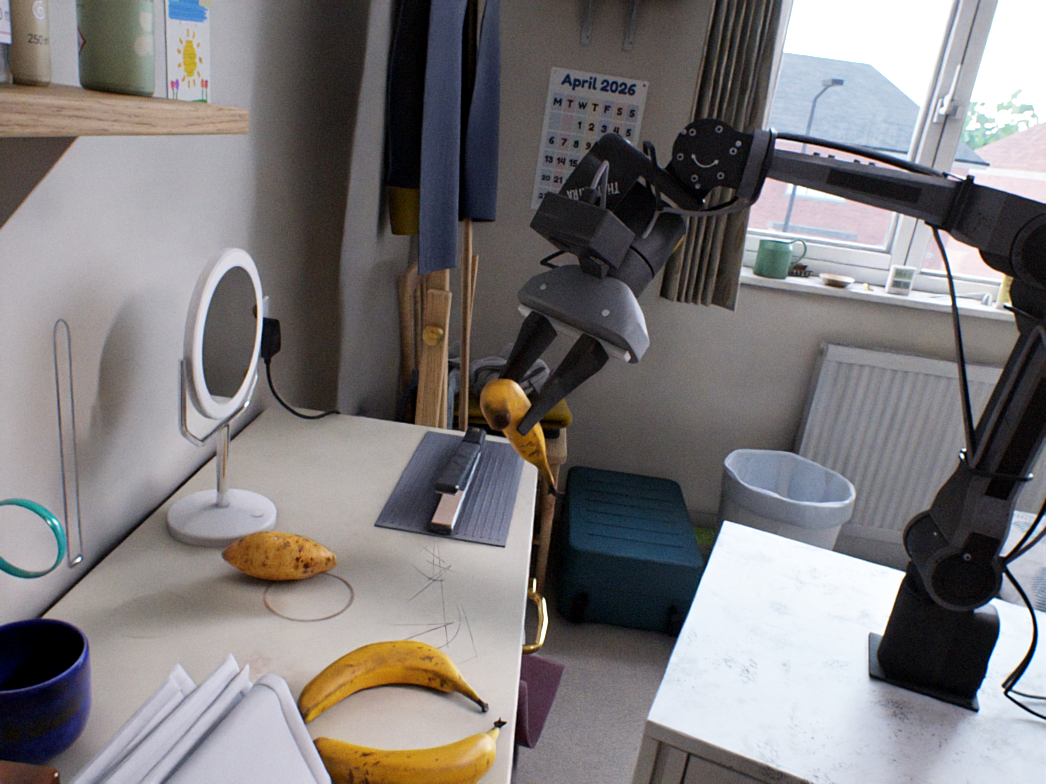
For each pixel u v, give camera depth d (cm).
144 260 84.5
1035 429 65.3
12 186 55.2
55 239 68.7
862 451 244.8
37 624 60.1
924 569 69.8
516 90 227.3
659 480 254.8
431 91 121.4
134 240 81.8
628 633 211.3
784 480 235.3
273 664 70.0
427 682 69.1
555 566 238.9
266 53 109.4
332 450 114.3
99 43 54.8
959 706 71.7
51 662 61.3
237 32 99.1
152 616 74.0
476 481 110.0
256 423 120.0
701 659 73.6
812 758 63.1
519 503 106.1
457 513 98.5
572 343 249.9
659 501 239.9
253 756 50.8
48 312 69.2
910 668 73.3
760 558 93.6
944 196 62.0
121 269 80.1
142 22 55.8
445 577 86.8
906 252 250.6
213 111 57.6
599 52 222.7
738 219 214.7
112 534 86.0
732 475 214.2
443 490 93.3
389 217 196.0
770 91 238.2
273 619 76.0
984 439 65.9
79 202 71.4
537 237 240.1
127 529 89.2
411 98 128.5
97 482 81.4
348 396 189.3
